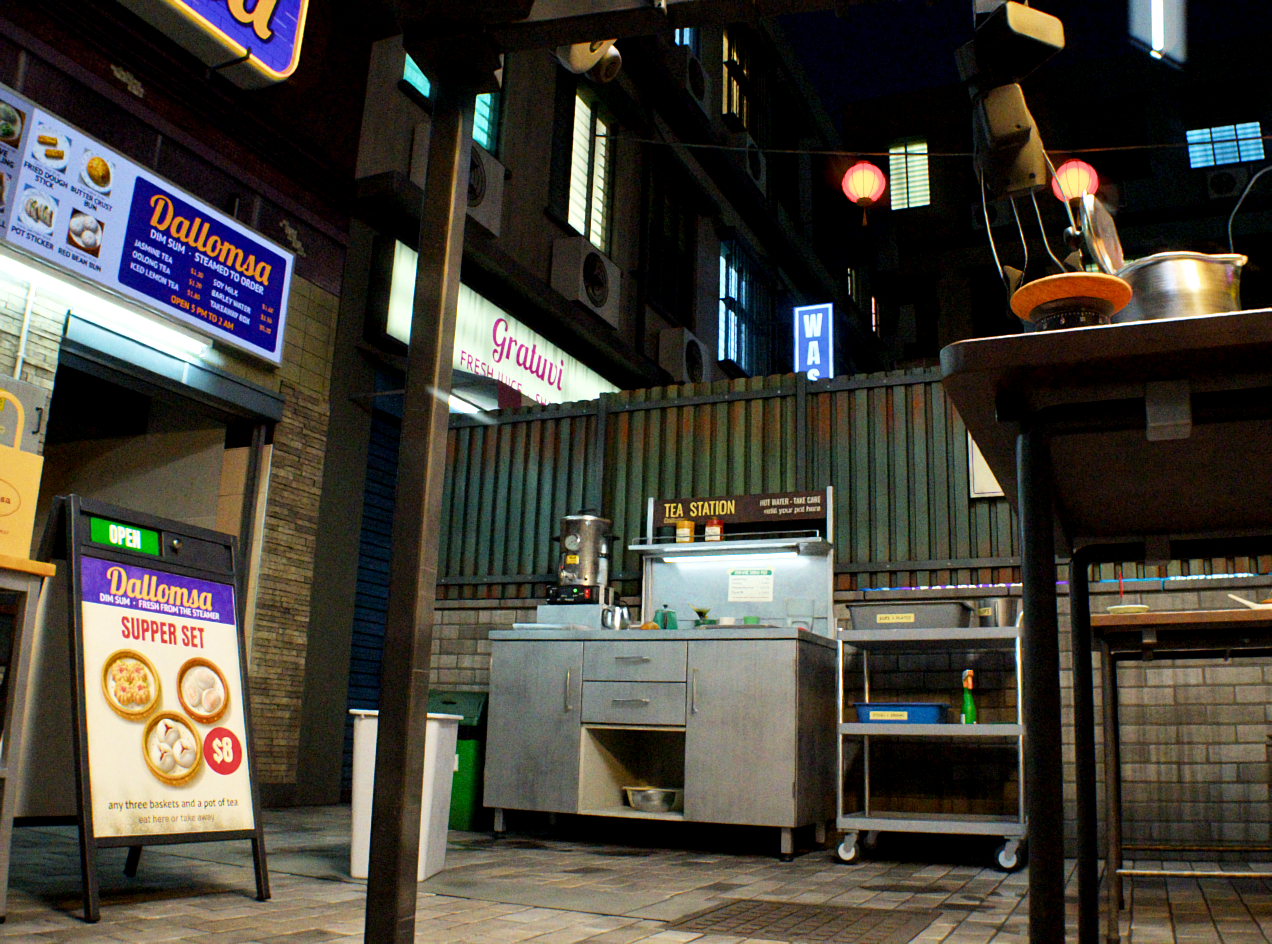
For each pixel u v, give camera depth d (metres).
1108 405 0.795
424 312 1.126
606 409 5.637
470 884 3.203
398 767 1.015
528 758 4.570
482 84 1.224
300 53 6.147
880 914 2.865
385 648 1.047
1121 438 0.934
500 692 4.697
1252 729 4.040
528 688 4.646
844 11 1.089
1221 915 2.745
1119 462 1.014
